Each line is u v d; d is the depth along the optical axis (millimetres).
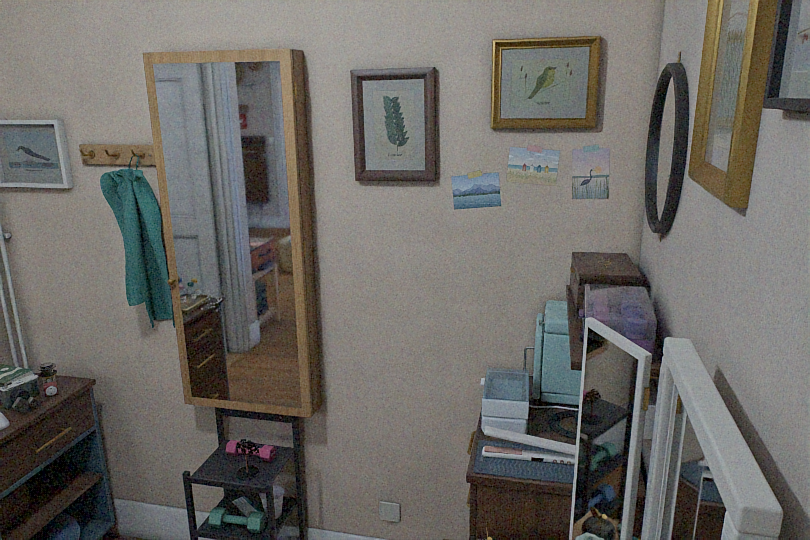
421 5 1843
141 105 2136
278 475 2437
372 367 2212
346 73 1948
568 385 1832
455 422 2197
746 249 891
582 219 1907
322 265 2147
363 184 2034
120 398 2510
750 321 858
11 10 2149
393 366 2192
